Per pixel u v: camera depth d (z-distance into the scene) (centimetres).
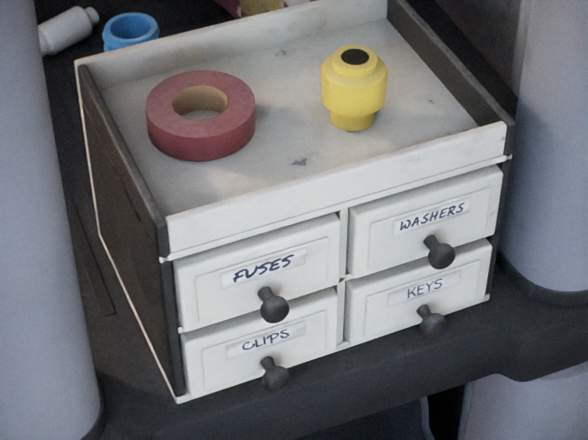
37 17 82.1
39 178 45.6
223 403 58.9
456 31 81.8
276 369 57.2
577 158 57.5
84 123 61.0
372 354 61.4
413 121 58.6
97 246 66.3
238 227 52.5
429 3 84.1
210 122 55.8
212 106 58.5
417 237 57.2
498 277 65.4
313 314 57.7
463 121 58.7
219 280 53.3
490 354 64.3
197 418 58.3
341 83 55.6
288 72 61.2
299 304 57.3
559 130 57.0
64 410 54.0
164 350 57.3
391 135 57.8
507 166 57.6
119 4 83.2
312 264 55.3
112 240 62.6
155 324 57.5
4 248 46.2
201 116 58.5
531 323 63.1
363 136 57.7
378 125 58.3
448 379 64.3
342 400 61.7
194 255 52.7
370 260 56.8
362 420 87.4
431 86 60.6
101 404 57.5
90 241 66.6
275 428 61.1
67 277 50.1
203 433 59.0
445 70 60.1
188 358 56.1
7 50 41.0
